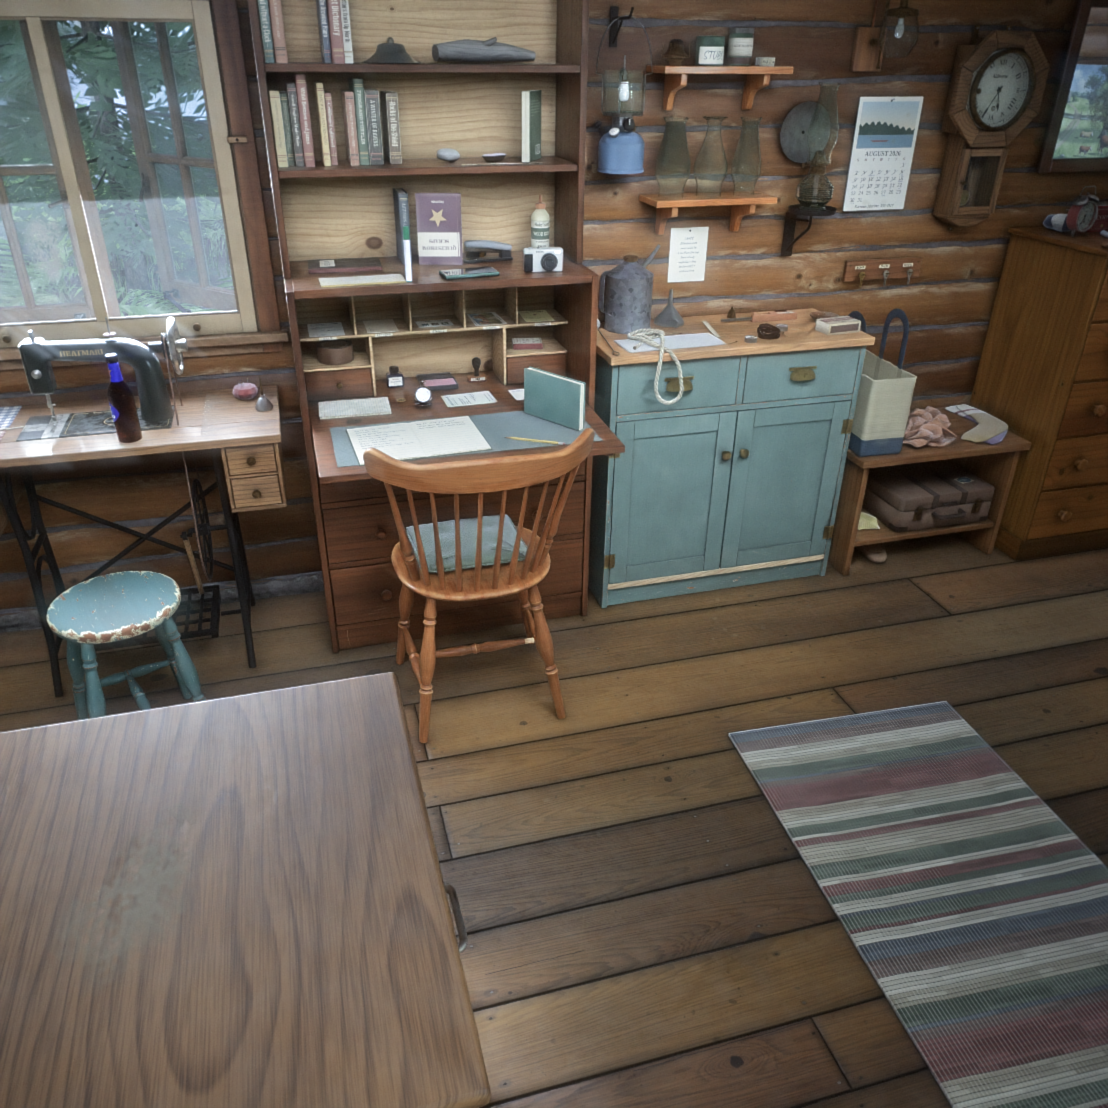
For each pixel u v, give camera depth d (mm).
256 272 2638
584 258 2905
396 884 797
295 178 2545
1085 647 2937
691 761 2452
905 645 2938
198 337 2664
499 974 1885
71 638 2165
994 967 1901
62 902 777
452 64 2320
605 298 2899
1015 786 2361
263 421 2521
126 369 2685
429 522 2744
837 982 1875
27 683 2724
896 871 2120
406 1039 673
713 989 1859
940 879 2101
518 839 2206
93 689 2217
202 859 820
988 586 3265
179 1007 694
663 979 1878
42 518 2825
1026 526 3366
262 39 2280
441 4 2442
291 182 2547
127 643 2663
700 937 1967
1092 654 2903
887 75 2894
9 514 2429
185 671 2345
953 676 2795
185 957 732
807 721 2582
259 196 2547
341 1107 630
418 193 2532
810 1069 1716
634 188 2841
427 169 2418
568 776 2397
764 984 1870
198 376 2760
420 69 2302
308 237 2626
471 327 2719
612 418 2779
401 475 2077
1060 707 2668
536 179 2722
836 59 2820
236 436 2423
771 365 2843
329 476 2240
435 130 2584
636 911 2025
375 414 2599
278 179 2329
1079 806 2318
